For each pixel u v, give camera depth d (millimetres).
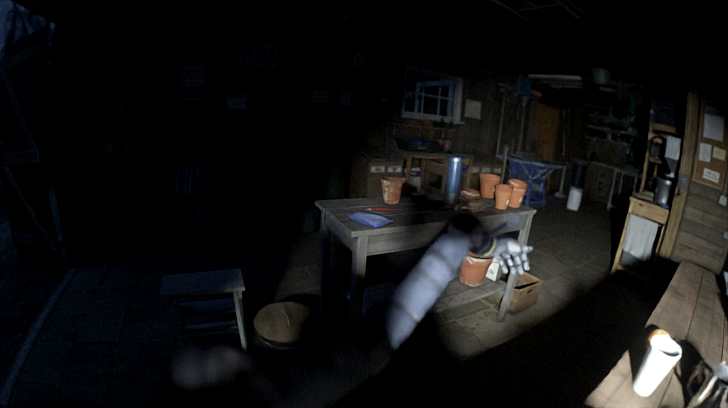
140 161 2411
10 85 1267
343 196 3680
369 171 3607
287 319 1384
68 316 1366
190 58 2759
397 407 1275
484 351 1667
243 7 2826
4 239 1950
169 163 2534
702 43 1327
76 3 1328
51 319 1269
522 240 1789
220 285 1164
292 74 3343
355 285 1283
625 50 2892
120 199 2396
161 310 1720
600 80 2393
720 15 1025
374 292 1644
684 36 1550
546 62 4980
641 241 2235
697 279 834
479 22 3777
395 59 3855
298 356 336
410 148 3770
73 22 1455
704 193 1604
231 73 3027
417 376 1483
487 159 4570
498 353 1650
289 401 264
